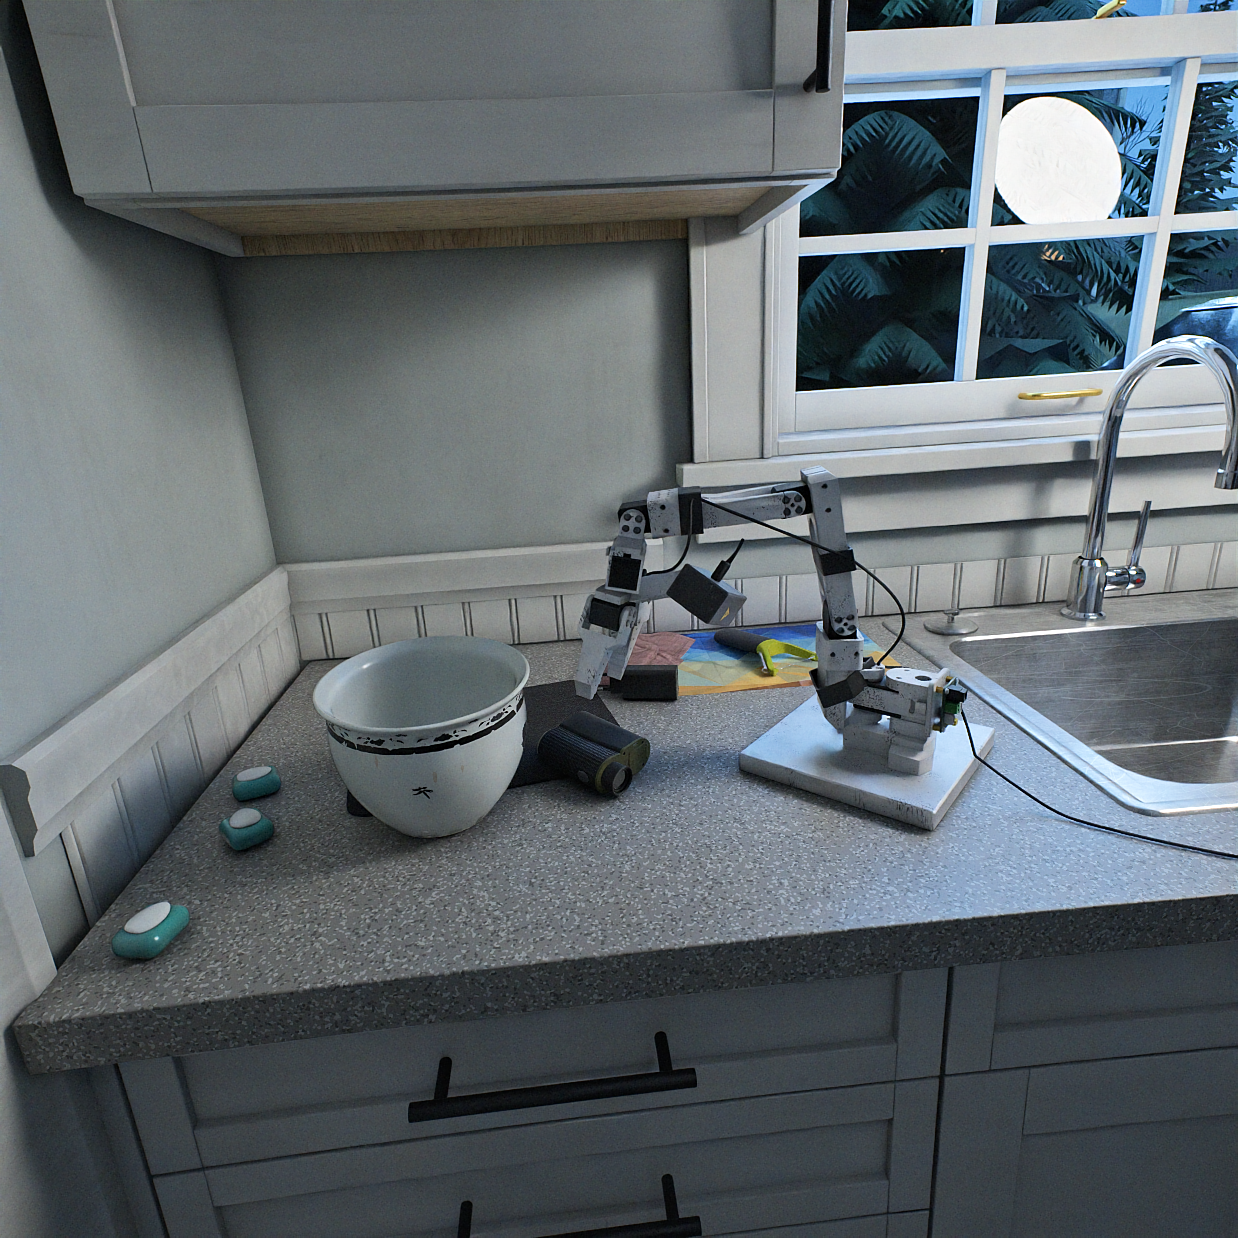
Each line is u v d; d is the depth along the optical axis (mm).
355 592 1039
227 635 837
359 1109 582
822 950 524
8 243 568
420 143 621
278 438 983
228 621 833
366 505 1018
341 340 955
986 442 1056
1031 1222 694
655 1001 586
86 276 659
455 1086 594
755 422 1012
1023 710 811
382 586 1039
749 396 1001
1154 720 1069
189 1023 497
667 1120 613
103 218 693
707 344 977
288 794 731
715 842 621
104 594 645
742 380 994
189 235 774
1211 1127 676
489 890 580
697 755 759
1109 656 1041
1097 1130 667
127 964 529
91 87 592
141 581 701
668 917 541
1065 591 1138
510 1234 634
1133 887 549
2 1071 484
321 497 1010
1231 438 814
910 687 674
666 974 519
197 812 710
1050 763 712
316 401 973
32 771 522
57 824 557
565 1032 587
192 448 820
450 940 531
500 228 923
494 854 622
